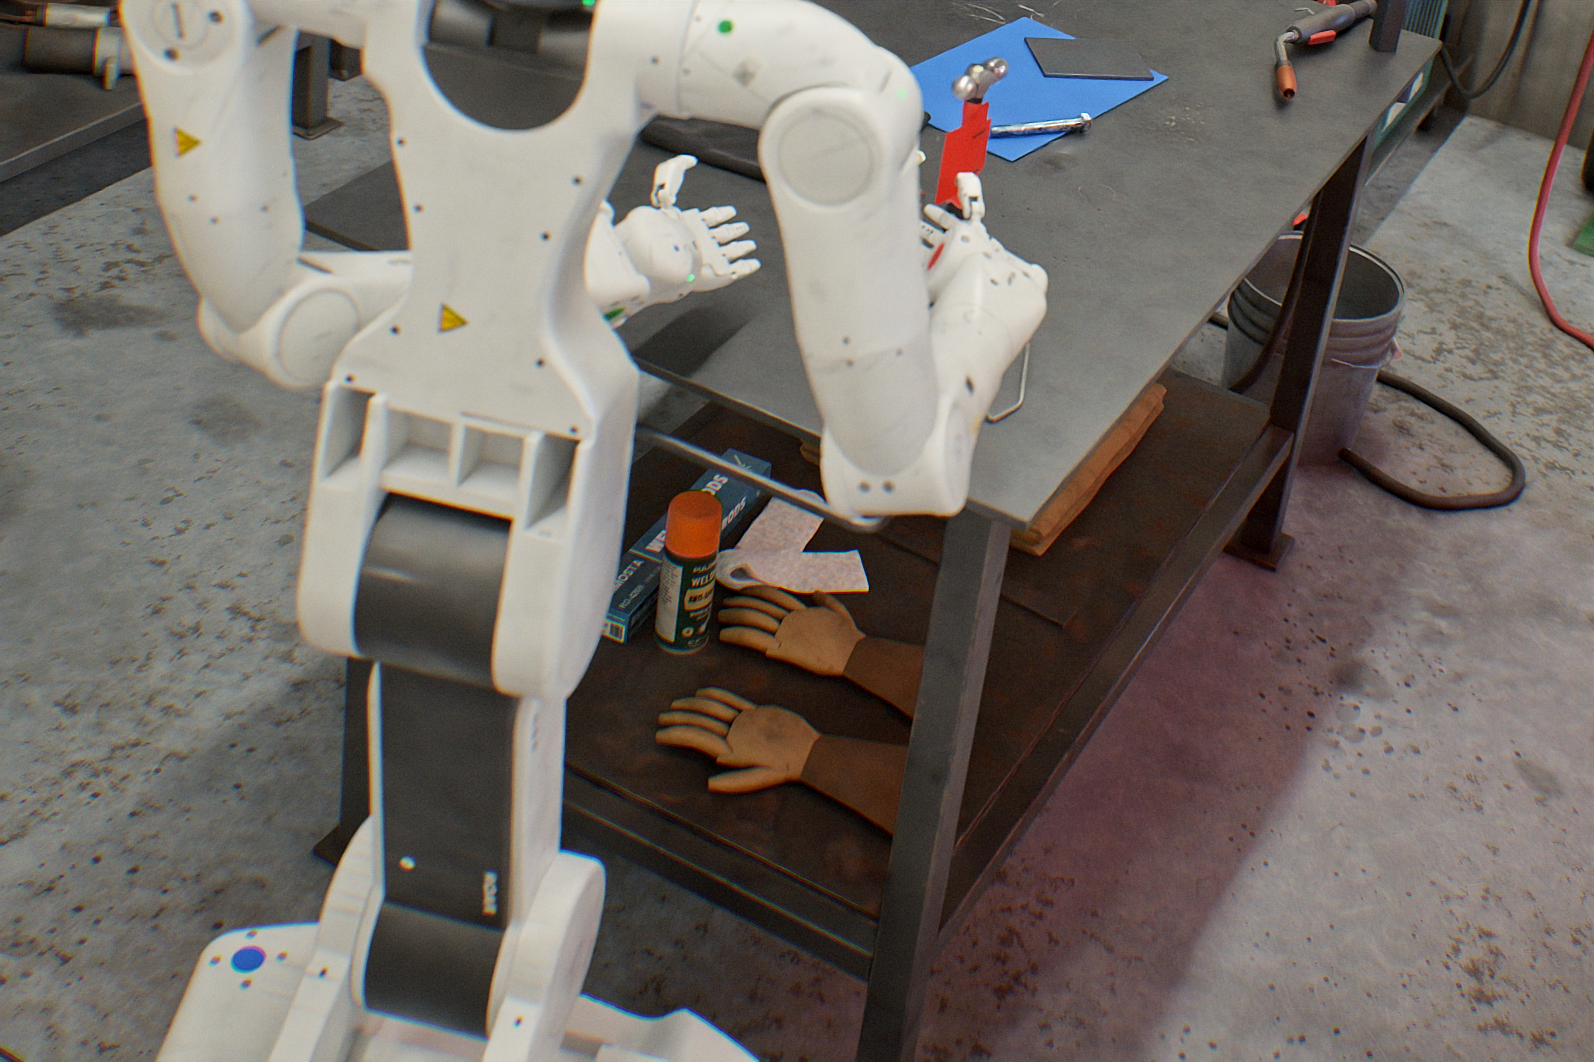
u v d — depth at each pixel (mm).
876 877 2431
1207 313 2404
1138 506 3132
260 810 2709
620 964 2582
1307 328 3329
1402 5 3122
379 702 1725
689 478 3030
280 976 2043
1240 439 3327
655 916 2654
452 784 1752
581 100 1526
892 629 2810
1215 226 2588
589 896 1900
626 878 2701
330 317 1669
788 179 1524
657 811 2479
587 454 1586
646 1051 2077
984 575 2125
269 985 2032
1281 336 3598
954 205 2245
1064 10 3103
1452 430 3914
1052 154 2692
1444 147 4985
